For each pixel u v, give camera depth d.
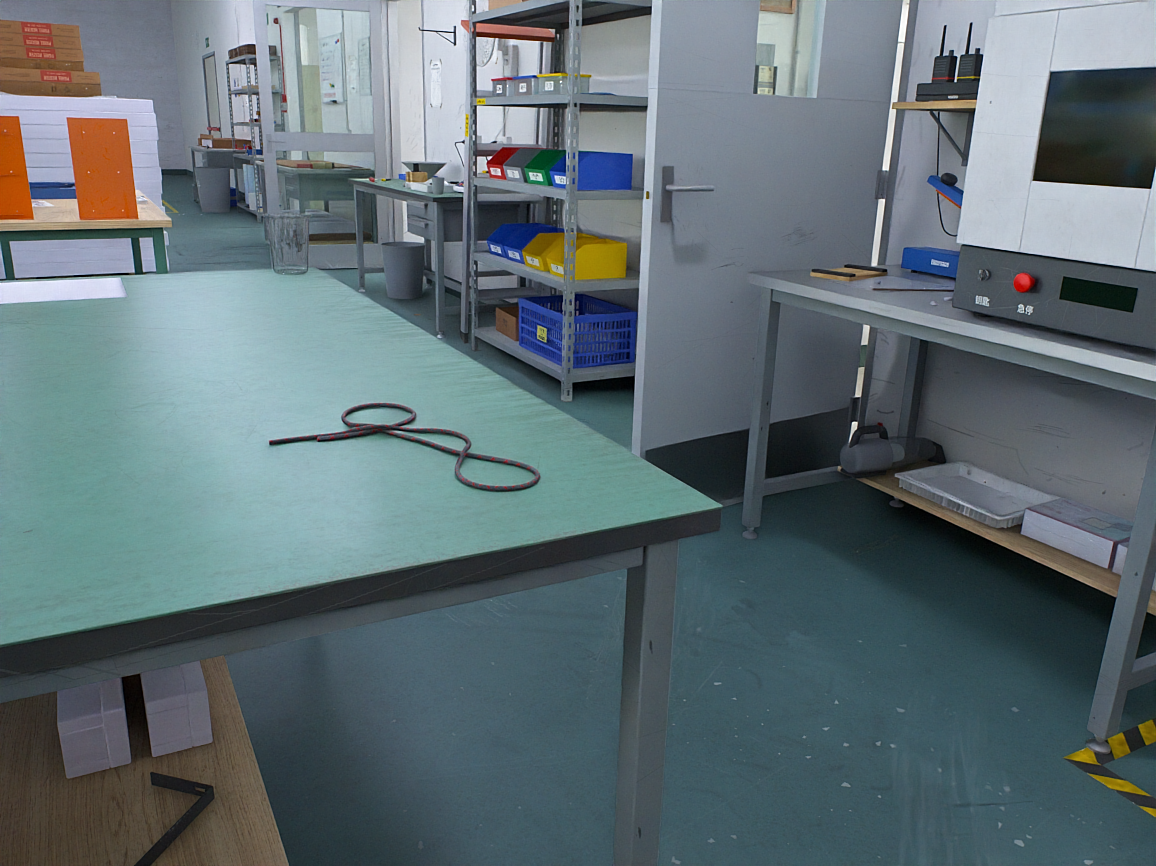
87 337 1.613
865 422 3.223
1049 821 1.654
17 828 1.316
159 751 1.472
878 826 1.632
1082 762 1.814
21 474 0.990
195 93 17.564
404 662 2.093
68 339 1.595
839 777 1.755
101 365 1.434
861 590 2.483
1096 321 1.762
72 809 1.356
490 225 5.298
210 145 13.028
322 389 1.336
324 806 1.644
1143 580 1.720
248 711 1.904
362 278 6.669
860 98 2.853
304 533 0.866
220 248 8.784
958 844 1.595
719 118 2.560
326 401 1.279
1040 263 1.850
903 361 3.040
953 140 2.686
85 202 3.472
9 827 1.318
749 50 2.557
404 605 0.857
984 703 1.998
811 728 1.898
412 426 1.183
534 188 4.141
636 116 4.267
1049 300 1.842
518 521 0.906
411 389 1.348
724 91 2.545
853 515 2.974
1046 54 1.768
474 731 1.861
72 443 1.088
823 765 1.787
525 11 4.324
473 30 4.578
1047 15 1.757
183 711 1.471
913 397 2.933
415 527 0.886
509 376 4.528
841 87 2.794
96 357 1.481
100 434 1.121
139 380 1.357
